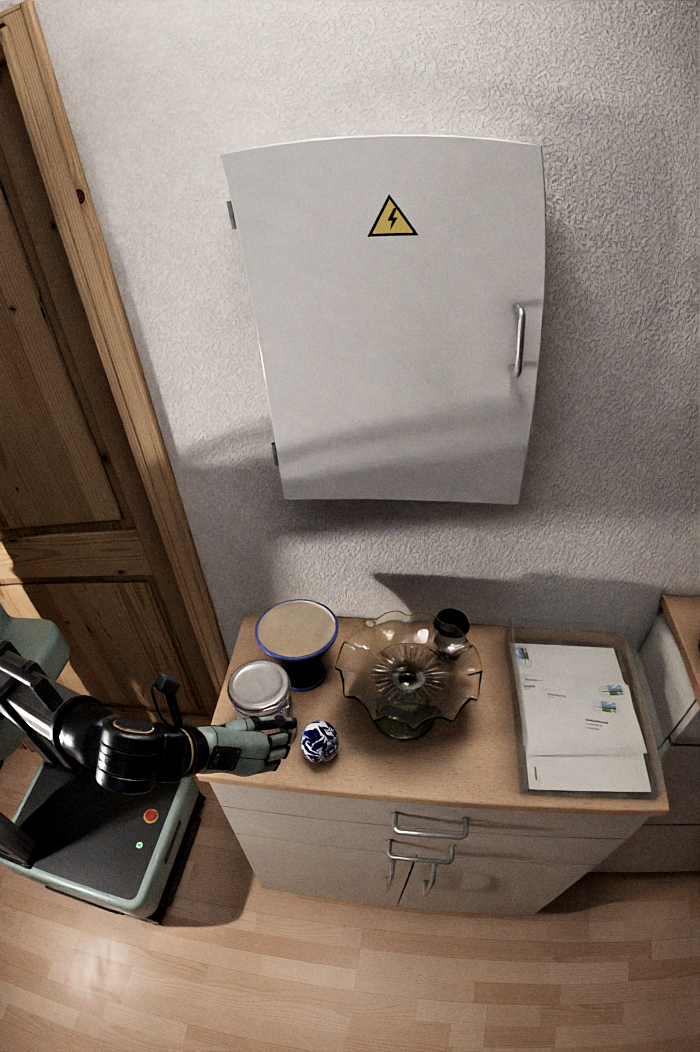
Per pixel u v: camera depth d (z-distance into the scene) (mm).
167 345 708
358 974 1320
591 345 536
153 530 1161
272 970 1377
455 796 777
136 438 838
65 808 1575
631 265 424
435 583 952
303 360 594
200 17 288
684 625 742
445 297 484
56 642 1099
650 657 859
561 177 371
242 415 780
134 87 391
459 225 412
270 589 1074
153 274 620
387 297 504
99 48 333
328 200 428
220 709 986
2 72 401
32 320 804
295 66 345
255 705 798
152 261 604
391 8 230
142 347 717
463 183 371
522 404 557
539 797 740
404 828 920
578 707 812
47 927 1575
